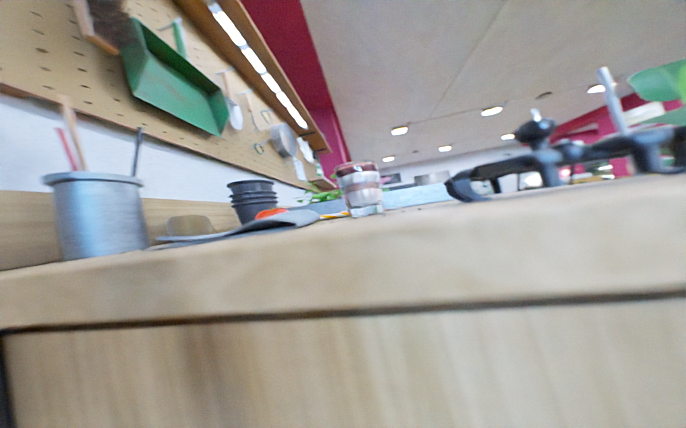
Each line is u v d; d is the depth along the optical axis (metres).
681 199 0.051
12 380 0.169
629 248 0.053
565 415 0.096
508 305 0.105
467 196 0.154
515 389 0.100
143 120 0.375
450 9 1.466
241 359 0.129
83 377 0.154
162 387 0.140
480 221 0.060
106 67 0.337
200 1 0.562
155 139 0.413
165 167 0.419
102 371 0.151
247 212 0.342
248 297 0.074
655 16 1.828
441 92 2.586
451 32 1.671
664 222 0.052
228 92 0.636
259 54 0.764
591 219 0.055
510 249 0.058
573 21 1.745
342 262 0.068
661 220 0.052
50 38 0.277
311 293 0.069
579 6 1.603
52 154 0.266
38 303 0.094
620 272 0.053
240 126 0.660
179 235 0.318
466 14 1.525
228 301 0.075
